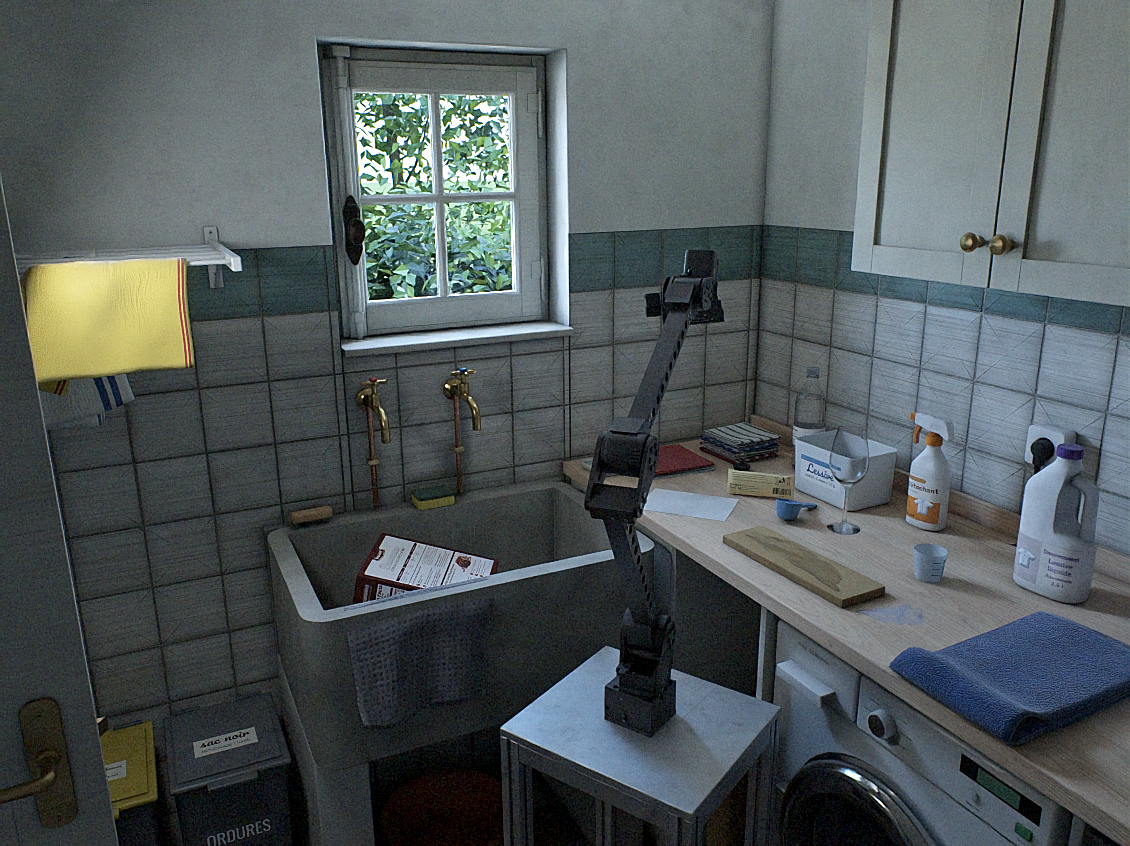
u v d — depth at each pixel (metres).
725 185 2.449
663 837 2.233
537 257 2.376
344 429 2.152
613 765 1.455
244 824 1.919
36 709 1.014
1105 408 1.700
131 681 2.078
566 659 1.931
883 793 1.487
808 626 1.572
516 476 2.388
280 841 1.970
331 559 2.137
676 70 2.301
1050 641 1.445
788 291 2.477
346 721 1.737
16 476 0.955
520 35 2.104
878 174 1.717
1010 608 1.599
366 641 1.704
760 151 2.472
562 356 2.361
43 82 1.726
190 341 1.519
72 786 1.055
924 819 1.458
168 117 1.831
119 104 1.789
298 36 1.899
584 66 2.191
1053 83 1.385
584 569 1.894
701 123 2.370
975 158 1.519
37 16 1.696
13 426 0.943
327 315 2.069
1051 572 1.616
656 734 1.533
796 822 1.700
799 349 2.466
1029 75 1.411
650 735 1.522
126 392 1.766
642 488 1.302
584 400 2.422
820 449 2.093
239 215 1.935
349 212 2.102
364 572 1.907
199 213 1.900
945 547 1.857
